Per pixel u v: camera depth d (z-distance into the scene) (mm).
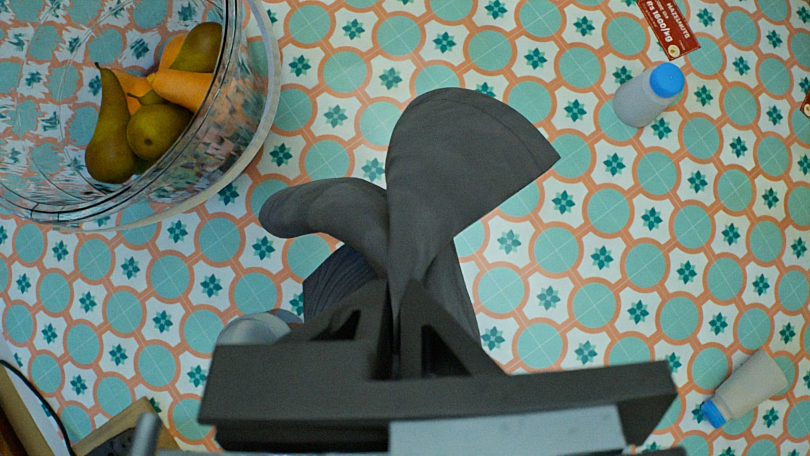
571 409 86
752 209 623
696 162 631
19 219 662
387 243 161
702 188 628
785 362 606
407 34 657
